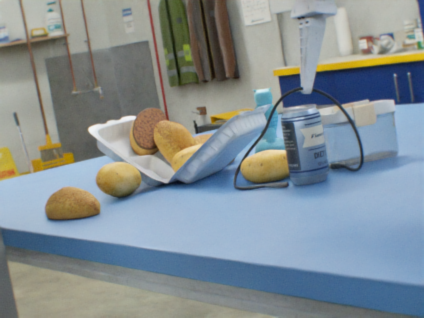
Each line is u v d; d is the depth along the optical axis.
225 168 1.872
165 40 6.999
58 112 7.569
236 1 6.369
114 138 1.880
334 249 1.037
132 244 1.263
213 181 1.721
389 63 4.568
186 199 1.567
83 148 7.699
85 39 7.720
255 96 1.927
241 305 1.094
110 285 4.709
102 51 7.803
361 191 1.361
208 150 1.690
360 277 0.907
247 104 6.504
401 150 1.699
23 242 1.544
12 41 7.225
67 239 1.407
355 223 1.152
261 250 1.096
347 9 5.531
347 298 0.927
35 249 1.510
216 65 6.504
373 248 1.010
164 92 7.240
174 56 6.946
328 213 1.244
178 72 7.033
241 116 1.687
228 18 6.375
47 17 7.375
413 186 1.328
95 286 4.741
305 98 5.125
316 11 1.460
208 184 1.695
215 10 6.410
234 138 1.678
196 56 6.665
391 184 1.374
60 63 7.580
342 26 5.405
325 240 1.089
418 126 2.010
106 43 7.834
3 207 1.859
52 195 1.603
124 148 1.869
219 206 1.444
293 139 1.496
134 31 7.496
